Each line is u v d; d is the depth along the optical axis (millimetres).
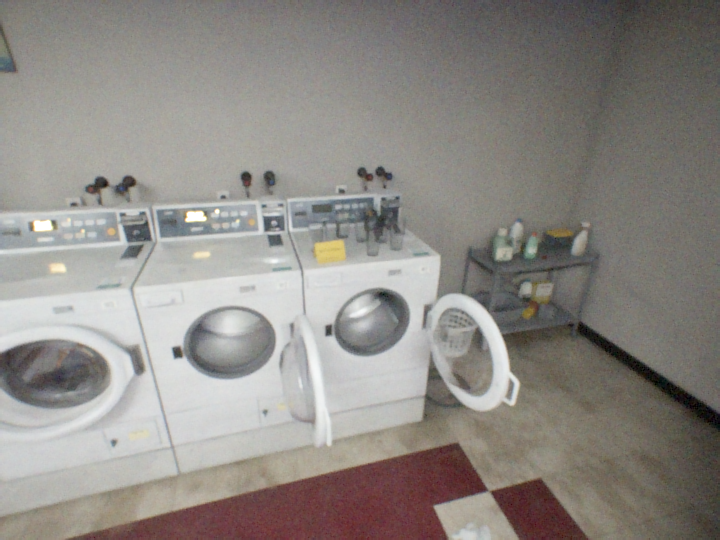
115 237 1982
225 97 2188
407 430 2291
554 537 1763
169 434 1917
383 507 1871
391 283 1874
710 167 2236
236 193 2416
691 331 2418
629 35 2608
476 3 2338
